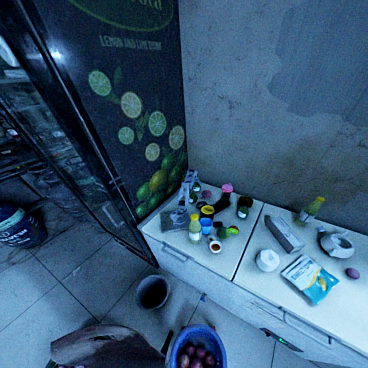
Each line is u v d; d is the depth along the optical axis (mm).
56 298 1338
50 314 1252
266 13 583
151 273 1489
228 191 1015
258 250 796
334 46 552
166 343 985
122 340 597
